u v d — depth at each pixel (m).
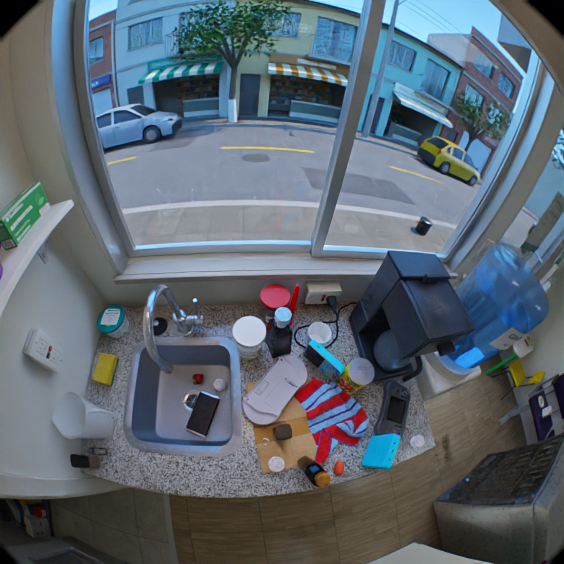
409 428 0.518
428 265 0.482
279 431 0.424
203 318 0.622
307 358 0.634
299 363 0.601
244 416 0.518
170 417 0.596
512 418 1.224
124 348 0.577
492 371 1.491
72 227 0.397
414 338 0.404
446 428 1.253
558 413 0.742
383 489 0.995
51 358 0.322
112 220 0.493
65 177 0.293
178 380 0.680
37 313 0.317
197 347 0.633
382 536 0.759
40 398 0.276
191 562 0.570
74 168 0.291
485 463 0.918
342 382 0.561
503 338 0.385
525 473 0.447
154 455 0.409
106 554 0.384
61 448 0.285
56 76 0.117
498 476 0.635
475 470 0.908
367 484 1.026
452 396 1.428
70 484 0.246
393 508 0.895
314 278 0.664
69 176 0.296
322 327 0.656
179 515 0.788
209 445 0.466
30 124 0.154
